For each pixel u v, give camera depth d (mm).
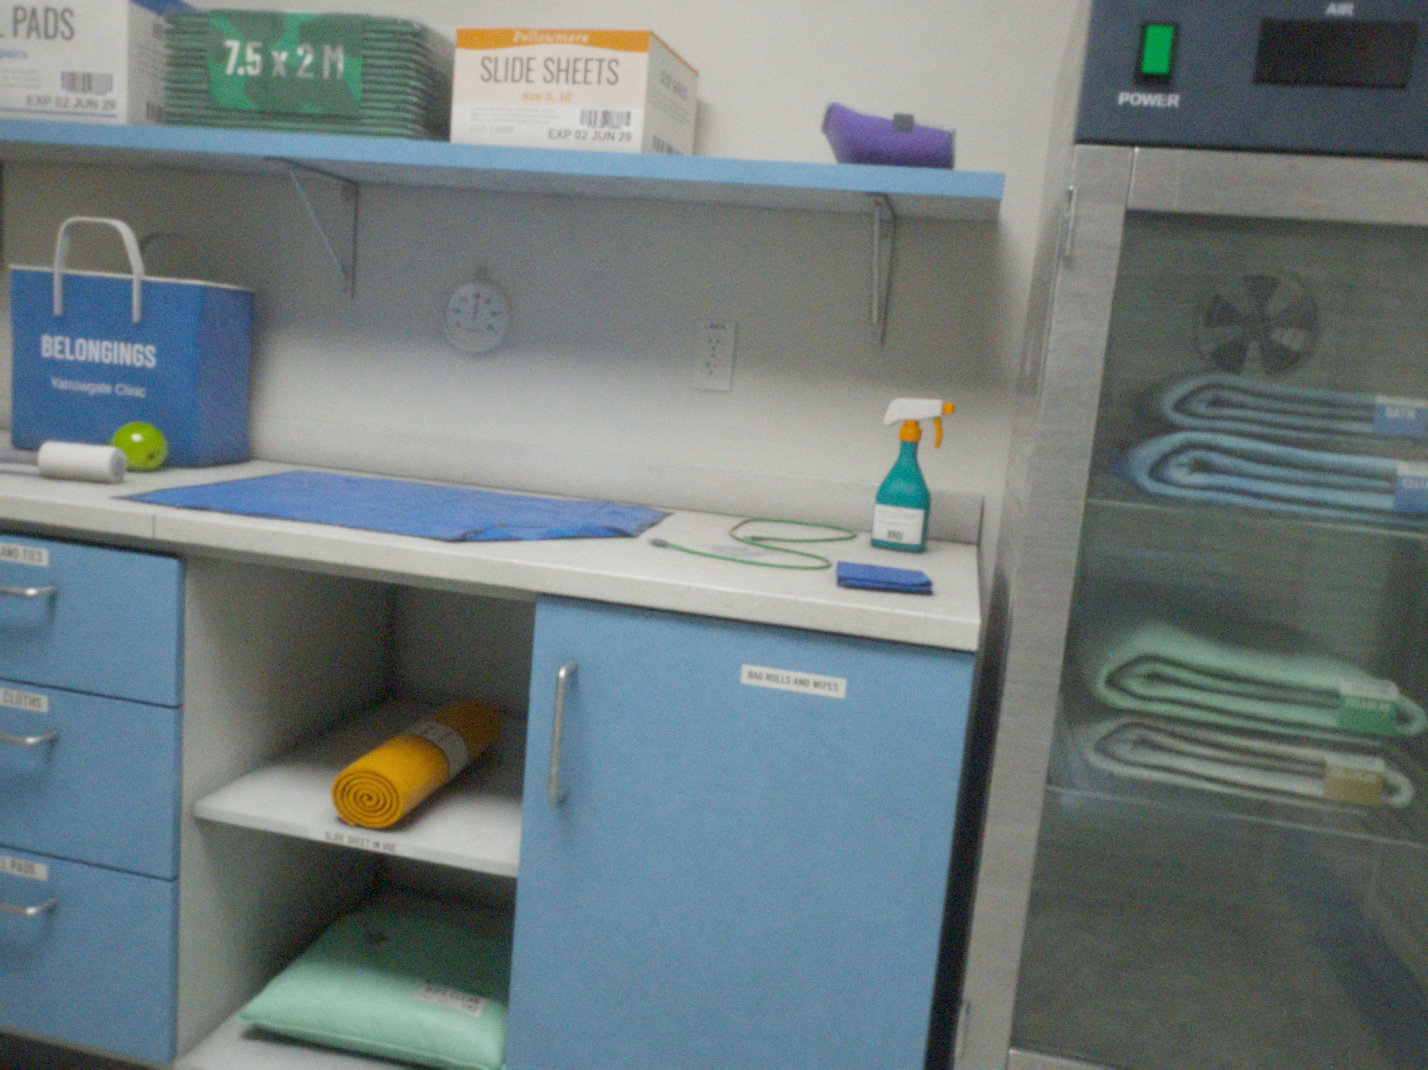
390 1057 1630
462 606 2042
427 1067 1632
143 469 1791
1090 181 1194
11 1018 1624
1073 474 1235
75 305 1868
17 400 1907
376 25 1675
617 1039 1423
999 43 1749
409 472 2027
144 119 1828
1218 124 1161
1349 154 1146
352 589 1913
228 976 1692
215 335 1890
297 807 1577
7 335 2192
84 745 1538
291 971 1699
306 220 2030
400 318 2015
